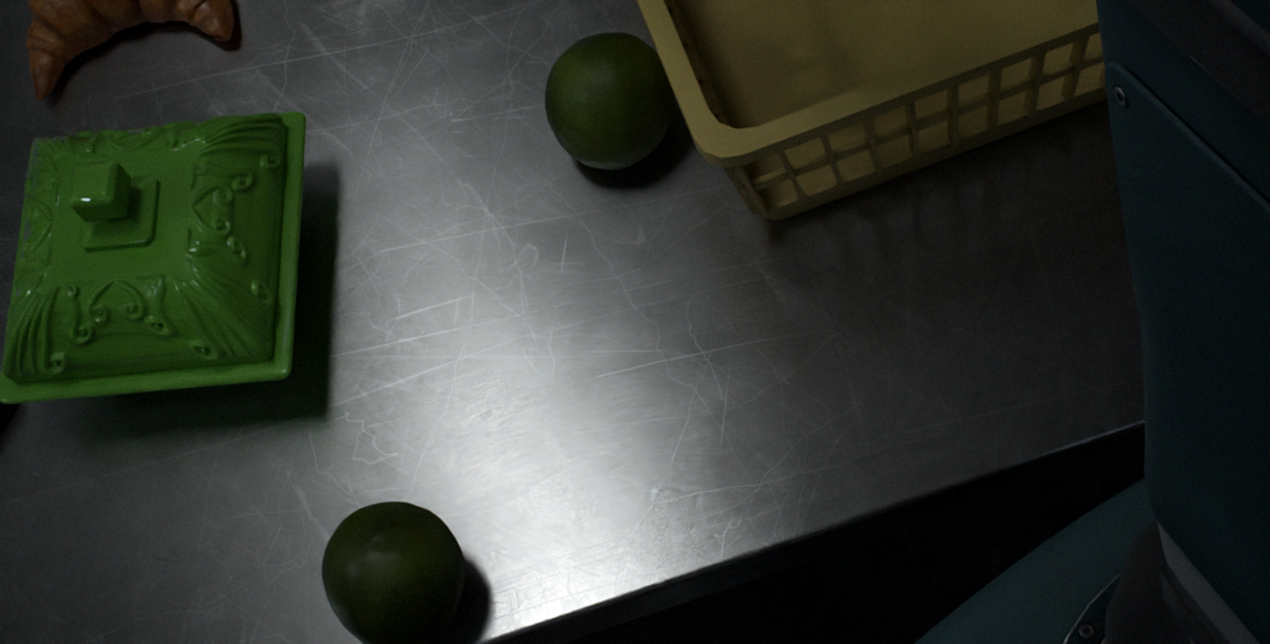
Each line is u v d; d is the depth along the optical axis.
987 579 1.544
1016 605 0.590
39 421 1.041
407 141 1.081
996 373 0.960
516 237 1.041
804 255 1.007
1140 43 0.276
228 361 0.972
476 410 1.000
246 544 0.989
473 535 0.969
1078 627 0.582
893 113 1.030
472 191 1.059
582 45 1.009
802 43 1.059
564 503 0.969
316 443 1.007
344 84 1.105
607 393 0.991
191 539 0.995
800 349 0.984
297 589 0.973
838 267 1.001
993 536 1.558
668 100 1.013
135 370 0.980
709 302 1.004
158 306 0.953
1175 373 0.336
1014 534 1.556
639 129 1.001
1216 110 0.264
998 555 1.551
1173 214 0.297
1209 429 0.334
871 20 1.058
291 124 1.036
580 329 1.010
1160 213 0.302
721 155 0.892
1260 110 0.246
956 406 0.956
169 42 1.140
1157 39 0.270
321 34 1.124
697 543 0.947
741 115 1.045
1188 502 0.355
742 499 0.954
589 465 0.975
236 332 0.957
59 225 0.979
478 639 0.945
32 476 1.027
